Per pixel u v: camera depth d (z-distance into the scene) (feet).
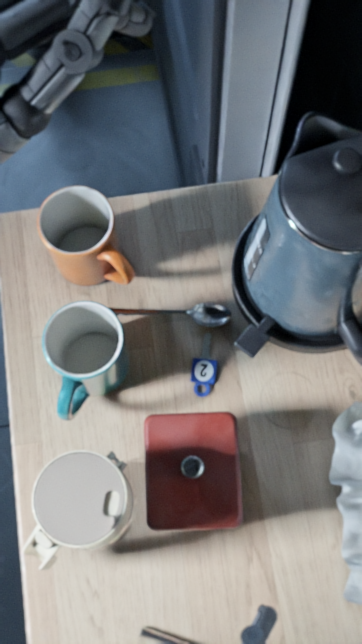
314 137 2.235
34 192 6.119
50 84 0.986
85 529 2.109
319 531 2.498
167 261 2.801
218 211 2.860
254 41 2.509
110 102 6.365
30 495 2.550
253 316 2.657
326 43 4.128
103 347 2.681
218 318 2.719
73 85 1.000
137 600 2.442
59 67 0.974
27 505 2.541
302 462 2.568
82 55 0.964
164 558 2.481
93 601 2.444
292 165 2.105
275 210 2.162
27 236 2.843
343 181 2.072
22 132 1.024
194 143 3.973
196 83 3.706
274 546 2.486
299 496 2.534
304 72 4.723
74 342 2.688
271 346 2.694
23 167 6.191
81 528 2.110
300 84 4.878
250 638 1.733
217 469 2.349
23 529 2.517
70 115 6.333
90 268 2.601
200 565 2.472
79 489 2.142
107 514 2.130
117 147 6.232
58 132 6.286
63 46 0.963
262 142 3.144
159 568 2.471
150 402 2.641
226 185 2.893
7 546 5.280
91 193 2.562
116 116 6.322
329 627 2.407
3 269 2.803
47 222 2.606
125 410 2.634
